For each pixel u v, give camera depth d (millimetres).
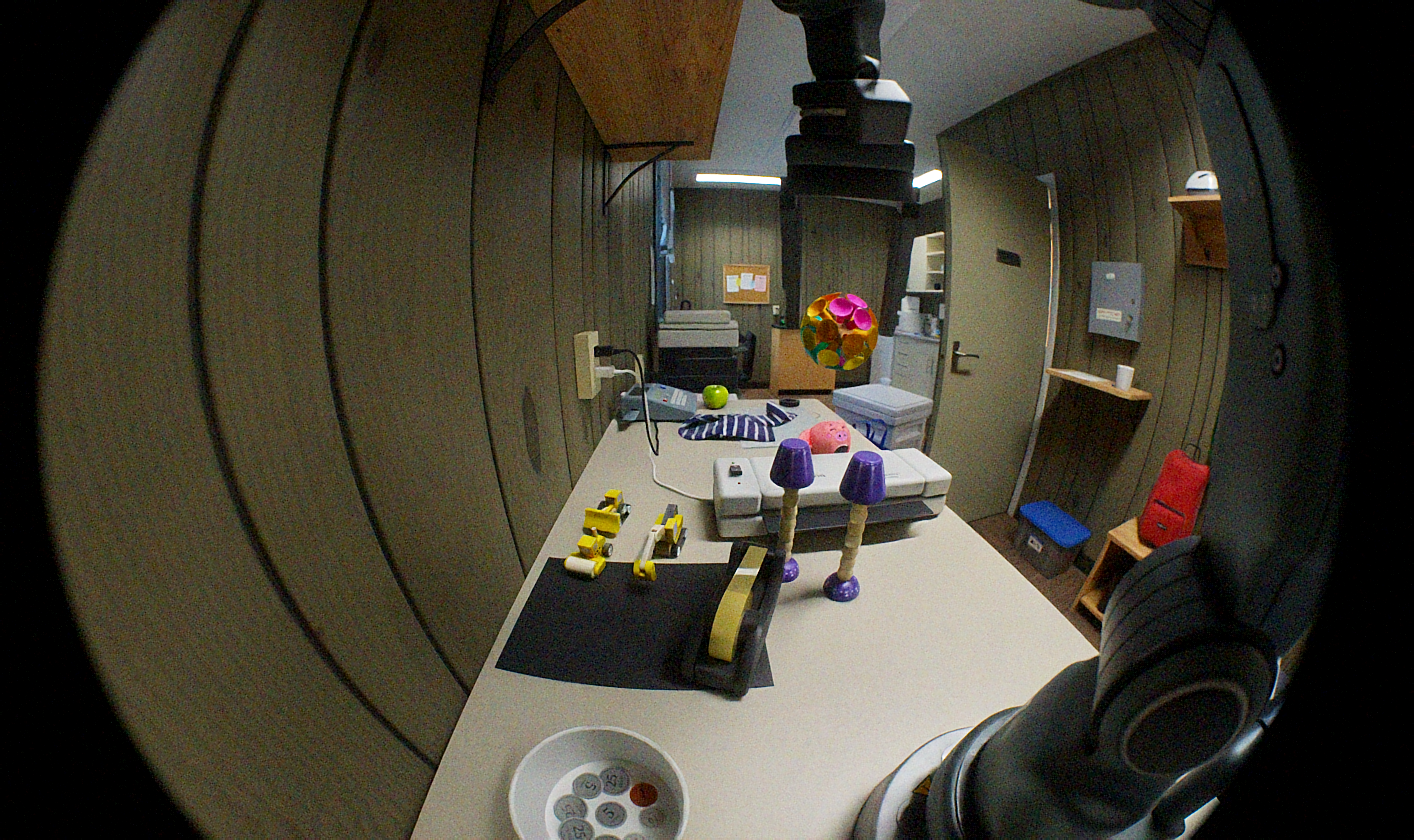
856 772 153
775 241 4490
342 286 136
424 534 208
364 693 110
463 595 243
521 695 219
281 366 99
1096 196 912
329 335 133
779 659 269
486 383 317
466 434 280
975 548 375
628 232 1191
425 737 140
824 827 117
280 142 68
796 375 4555
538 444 448
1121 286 866
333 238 123
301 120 75
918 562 372
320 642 96
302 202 95
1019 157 1356
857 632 288
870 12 114
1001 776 59
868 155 171
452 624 218
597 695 231
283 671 64
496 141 281
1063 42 575
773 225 4431
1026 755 55
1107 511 993
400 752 112
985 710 167
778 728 201
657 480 606
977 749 90
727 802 145
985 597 291
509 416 367
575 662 261
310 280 112
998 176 1201
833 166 184
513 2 217
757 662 257
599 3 269
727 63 423
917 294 4440
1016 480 1697
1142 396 775
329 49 67
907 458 500
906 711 193
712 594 355
